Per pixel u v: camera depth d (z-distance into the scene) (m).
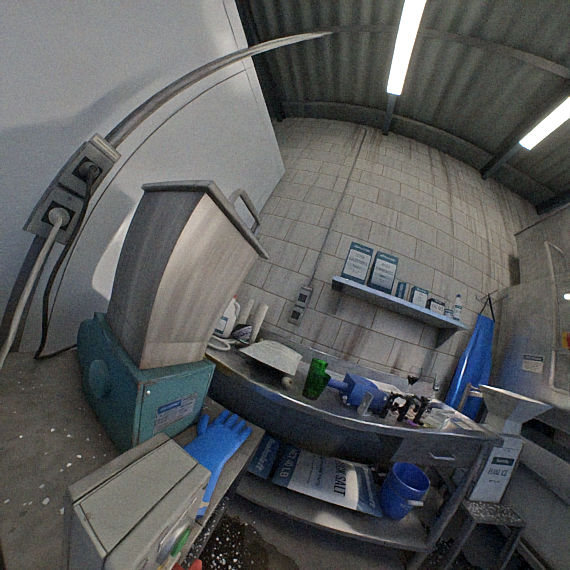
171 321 0.235
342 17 0.499
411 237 1.218
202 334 0.332
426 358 0.977
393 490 0.394
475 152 1.124
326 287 1.217
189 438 0.250
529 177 0.841
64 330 0.263
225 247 0.298
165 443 0.104
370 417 0.458
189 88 0.366
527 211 1.047
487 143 0.942
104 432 0.131
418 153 1.460
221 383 1.132
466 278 1.056
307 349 1.051
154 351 0.208
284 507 0.359
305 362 1.033
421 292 0.948
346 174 1.457
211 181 0.189
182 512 0.053
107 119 0.210
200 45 0.270
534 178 0.822
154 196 0.234
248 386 0.499
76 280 0.295
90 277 0.347
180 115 0.419
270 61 1.024
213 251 0.273
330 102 1.472
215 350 0.613
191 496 0.065
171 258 0.197
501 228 1.080
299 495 0.440
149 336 0.195
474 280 1.036
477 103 0.673
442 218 1.218
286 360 0.666
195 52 0.277
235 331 0.875
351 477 0.537
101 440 0.116
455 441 0.316
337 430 0.936
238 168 0.956
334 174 1.473
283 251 1.329
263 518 0.364
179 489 0.065
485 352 0.790
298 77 1.201
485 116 0.718
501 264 1.002
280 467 0.576
